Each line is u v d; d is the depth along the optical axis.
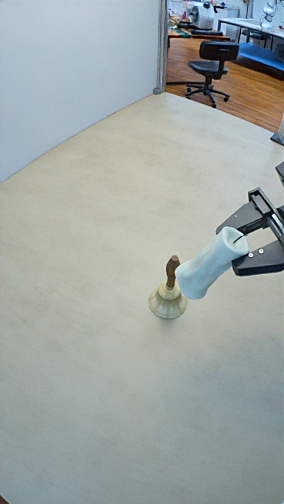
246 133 1.050
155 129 1.041
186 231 0.752
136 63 1.041
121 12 0.806
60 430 0.469
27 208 0.800
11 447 0.437
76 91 0.906
